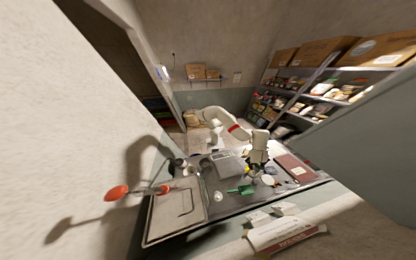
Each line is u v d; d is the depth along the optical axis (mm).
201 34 1472
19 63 180
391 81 152
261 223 323
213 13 1323
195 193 383
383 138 172
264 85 1909
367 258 148
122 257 256
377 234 181
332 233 213
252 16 1439
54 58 234
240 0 1284
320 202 375
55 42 245
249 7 1356
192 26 1379
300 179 678
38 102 189
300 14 1354
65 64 253
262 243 234
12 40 180
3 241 127
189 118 2162
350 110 200
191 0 1192
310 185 592
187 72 1648
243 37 1626
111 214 259
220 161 754
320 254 174
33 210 153
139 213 348
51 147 189
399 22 791
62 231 174
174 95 2130
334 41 929
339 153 233
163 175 603
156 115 2273
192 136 2298
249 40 1682
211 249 276
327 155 257
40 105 191
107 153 295
